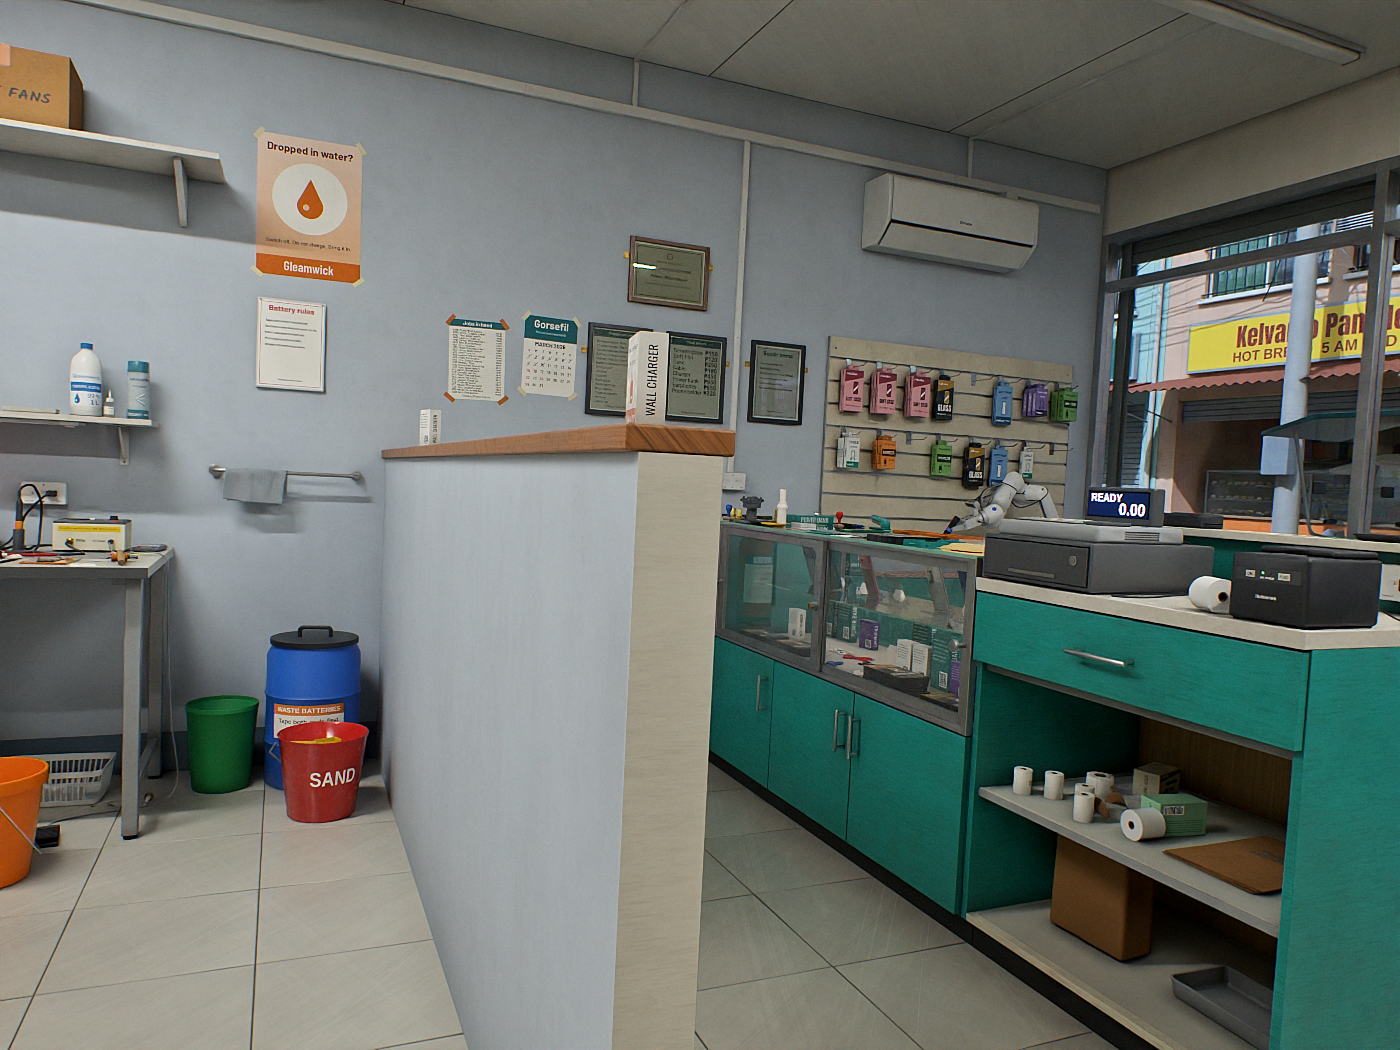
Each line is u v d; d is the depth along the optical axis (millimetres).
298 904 2381
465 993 1862
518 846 1491
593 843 1144
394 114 3479
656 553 1048
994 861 2319
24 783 2379
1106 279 4813
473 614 1880
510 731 1561
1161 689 1783
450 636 2123
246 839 2772
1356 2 3132
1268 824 2119
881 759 2599
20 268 3067
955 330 4524
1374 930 1658
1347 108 3732
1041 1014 2042
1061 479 4819
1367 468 3654
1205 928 2272
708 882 2632
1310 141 3864
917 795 2450
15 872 2407
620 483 1085
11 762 2538
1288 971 1574
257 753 3442
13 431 3089
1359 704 1600
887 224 4127
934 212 4194
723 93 3979
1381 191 3608
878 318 4351
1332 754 1581
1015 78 3827
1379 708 1622
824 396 4267
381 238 3490
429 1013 1932
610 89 3789
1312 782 1565
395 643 3105
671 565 1056
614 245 3838
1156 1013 1882
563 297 3771
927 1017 2009
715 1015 1976
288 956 2127
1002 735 2303
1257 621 1641
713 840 2943
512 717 1550
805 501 4265
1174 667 1758
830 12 3368
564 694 1274
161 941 2166
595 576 1162
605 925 1096
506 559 1619
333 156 3408
